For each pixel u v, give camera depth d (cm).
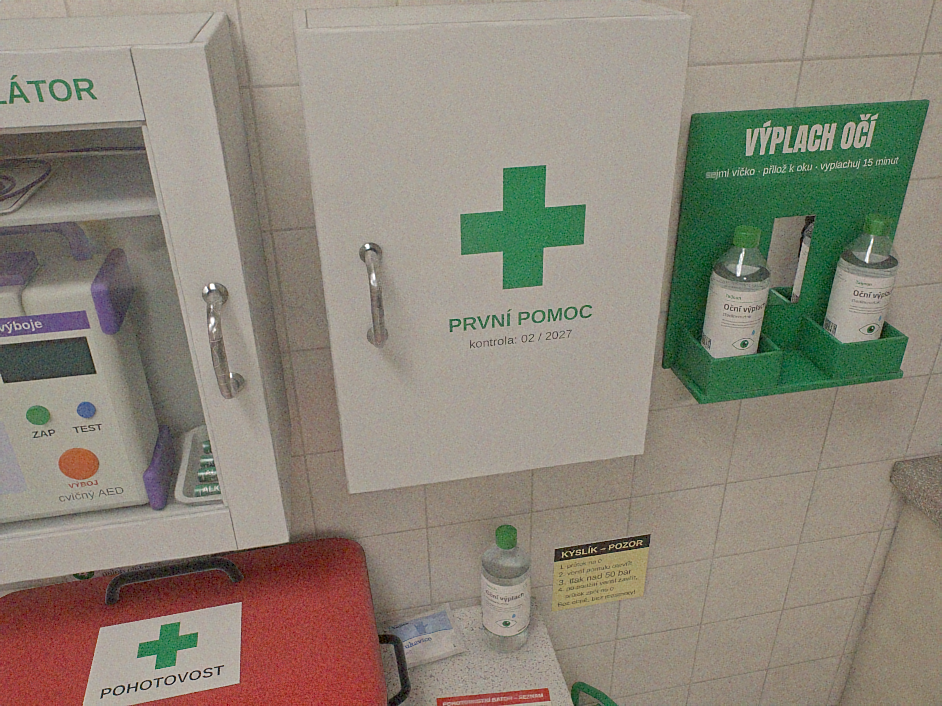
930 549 121.8
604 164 72.5
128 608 88.6
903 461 121.5
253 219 76.9
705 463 114.6
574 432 86.9
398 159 68.4
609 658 131.5
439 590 116.0
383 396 79.7
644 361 84.2
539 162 71.2
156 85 56.3
